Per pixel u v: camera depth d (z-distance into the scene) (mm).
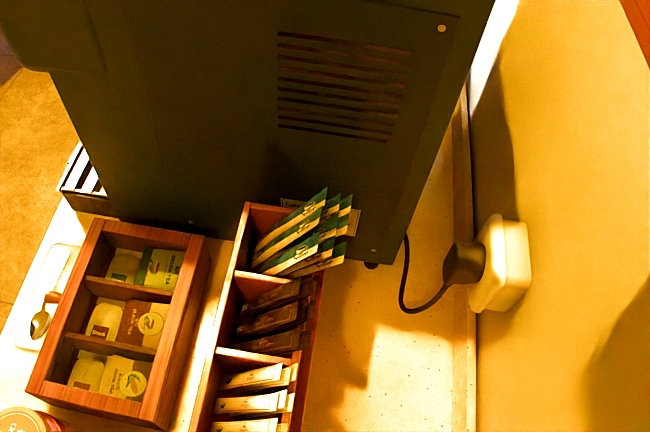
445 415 587
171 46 402
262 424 411
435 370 618
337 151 492
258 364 451
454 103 421
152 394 502
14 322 599
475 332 587
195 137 501
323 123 460
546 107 479
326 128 466
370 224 597
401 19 355
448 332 648
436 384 608
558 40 463
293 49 392
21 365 570
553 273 414
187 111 469
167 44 401
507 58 626
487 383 527
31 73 2100
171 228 675
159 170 562
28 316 598
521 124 547
